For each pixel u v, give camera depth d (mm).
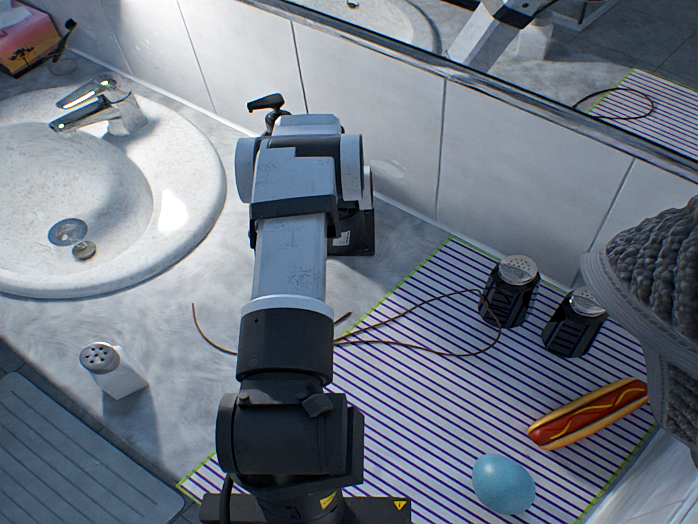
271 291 454
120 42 1081
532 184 750
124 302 902
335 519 482
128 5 961
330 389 818
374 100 800
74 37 1177
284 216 484
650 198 653
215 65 957
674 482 507
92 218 1133
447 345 843
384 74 747
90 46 1168
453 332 853
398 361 834
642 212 676
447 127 759
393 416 795
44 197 1159
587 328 744
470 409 795
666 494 499
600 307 722
